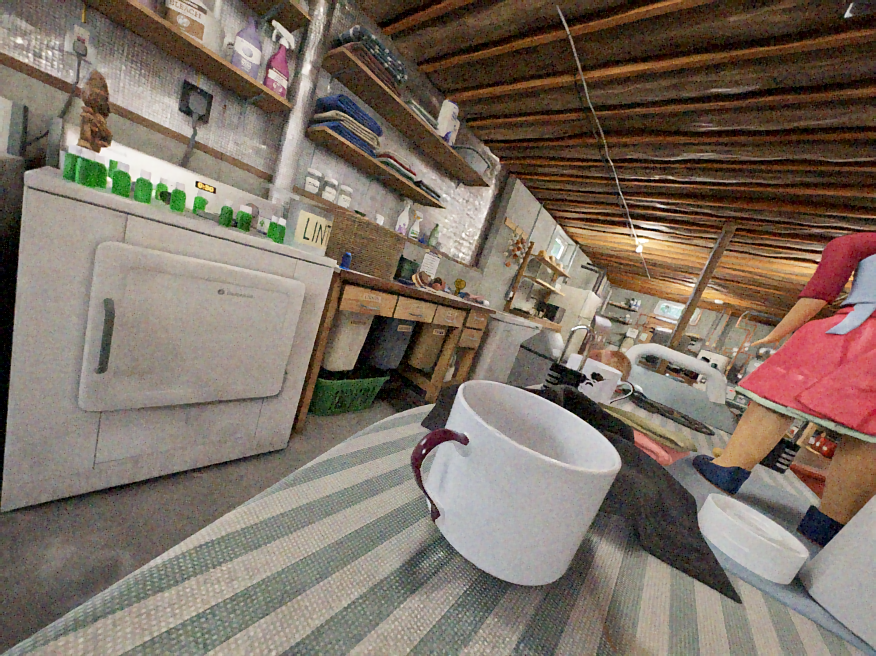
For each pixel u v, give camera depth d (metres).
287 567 0.101
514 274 3.846
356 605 0.097
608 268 6.075
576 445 0.168
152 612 0.080
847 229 2.189
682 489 0.229
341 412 1.843
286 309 1.100
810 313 0.276
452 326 2.278
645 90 1.584
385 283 1.532
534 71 1.755
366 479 0.152
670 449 0.311
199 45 1.119
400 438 0.198
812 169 1.730
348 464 0.158
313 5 1.391
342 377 2.111
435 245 2.687
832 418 0.226
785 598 0.171
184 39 1.094
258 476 1.197
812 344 0.254
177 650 0.075
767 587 0.175
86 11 1.087
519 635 0.105
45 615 0.661
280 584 0.096
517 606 0.115
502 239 3.361
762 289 4.137
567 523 0.116
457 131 2.310
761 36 1.177
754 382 0.279
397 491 0.151
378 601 0.100
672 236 3.394
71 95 1.063
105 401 0.829
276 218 1.181
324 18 1.418
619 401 0.560
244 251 0.966
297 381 1.276
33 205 0.652
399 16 1.718
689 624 0.133
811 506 0.259
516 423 0.191
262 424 1.231
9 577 0.698
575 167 2.651
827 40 1.104
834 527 0.243
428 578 0.114
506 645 0.100
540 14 1.369
